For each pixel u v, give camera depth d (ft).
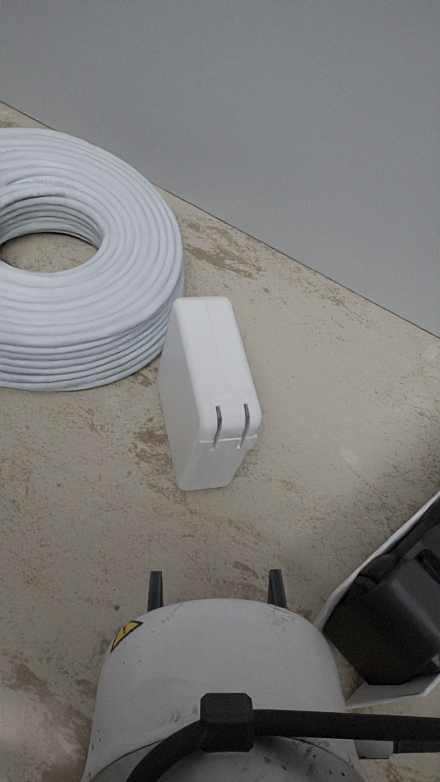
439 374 1.500
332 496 1.280
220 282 1.513
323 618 1.032
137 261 1.242
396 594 0.917
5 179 1.296
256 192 1.509
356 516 1.268
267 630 0.642
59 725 0.984
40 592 1.078
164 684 0.591
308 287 1.561
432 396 1.462
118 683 0.619
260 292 1.522
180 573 1.141
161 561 1.145
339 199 1.419
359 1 1.125
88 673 1.029
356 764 0.537
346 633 1.040
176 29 1.319
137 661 0.625
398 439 1.382
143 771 0.466
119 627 1.074
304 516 1.245
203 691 0.576
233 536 1.196
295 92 1.295
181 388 1.119
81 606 1.080
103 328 1.165
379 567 0.972
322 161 1.374
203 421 1.012
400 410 1.423
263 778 0.471
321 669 0.634
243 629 0.637
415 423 1.413
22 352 1.140
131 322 1.185
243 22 1.245
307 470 1.299
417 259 1.433
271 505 1.244
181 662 0.606
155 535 1.168
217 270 1.531
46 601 1.073
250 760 0.481
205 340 1.082
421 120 1.218
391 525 1.272
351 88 1.237
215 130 1.444
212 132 1.451
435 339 1.555
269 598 0.779
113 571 1.120
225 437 1.044
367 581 0.964
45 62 1.531
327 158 1.363
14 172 1.305
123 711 0.586
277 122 1.359
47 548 1.118
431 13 1.086
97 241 1.378
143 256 1.252
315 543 1.221
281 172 1.440
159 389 1.302
